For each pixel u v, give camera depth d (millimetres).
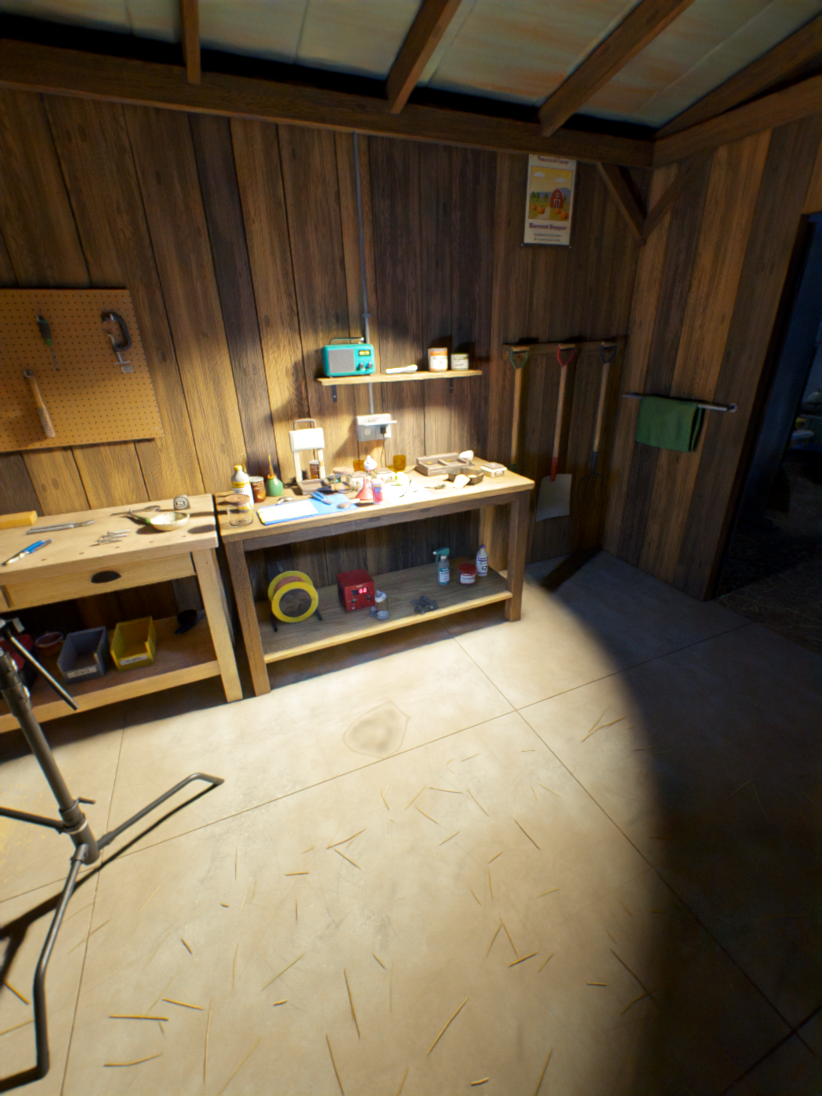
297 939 1395
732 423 2642
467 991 1276
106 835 1560
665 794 1795
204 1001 1270
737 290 2497
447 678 2420
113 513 2196
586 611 2955
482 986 1285
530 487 2512
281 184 2113
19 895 1527
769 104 2176
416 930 1409
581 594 3143
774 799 1766
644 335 3051
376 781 1878
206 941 1396
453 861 1589
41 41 1717
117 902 1498
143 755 2022
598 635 2724
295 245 2217
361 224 2276
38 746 1323
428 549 3144
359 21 1823
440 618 2923
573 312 2942
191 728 2154
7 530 2053
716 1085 1108
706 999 1249
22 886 1549
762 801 1760
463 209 2462
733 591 3139
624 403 3295
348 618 2587
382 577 3007
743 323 2495
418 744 2040
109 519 2147
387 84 2111
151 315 2095
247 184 2065
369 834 1681
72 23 1708
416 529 3054
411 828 1697
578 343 3012
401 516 2306
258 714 2223
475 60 2087
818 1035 1182
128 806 1804
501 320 2771
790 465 5819
